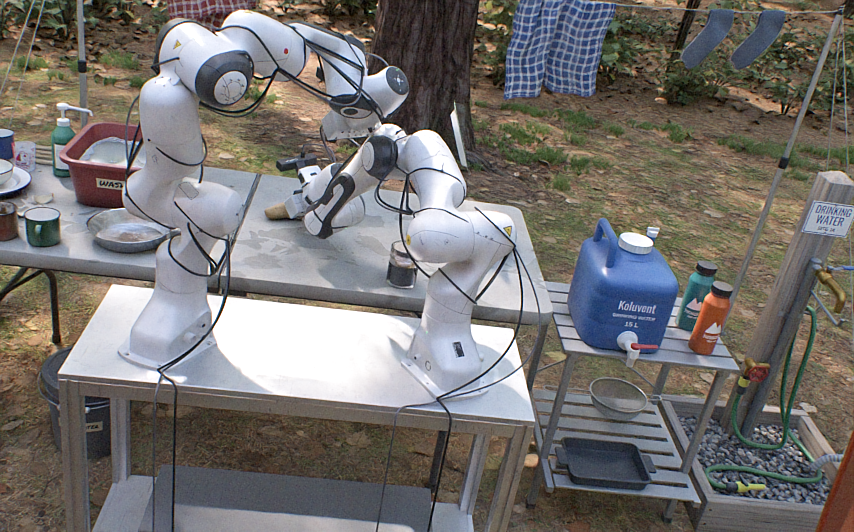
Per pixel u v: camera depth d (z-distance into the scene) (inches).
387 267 95.88
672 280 93.74
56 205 97.39
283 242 97.57
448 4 199.05
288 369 74.56
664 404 123.18
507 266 100.73
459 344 74.99
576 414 111.96
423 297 90.93
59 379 69.76
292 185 112.88
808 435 123.29
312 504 88.05
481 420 73.03
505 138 240.61
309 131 218.17
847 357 155.30
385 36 204.62
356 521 86.85
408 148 76.94
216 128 213.55
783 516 106.87
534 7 127.61
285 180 114.05
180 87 62.32
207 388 70.60
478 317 92.02
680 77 296.53
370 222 106.07
